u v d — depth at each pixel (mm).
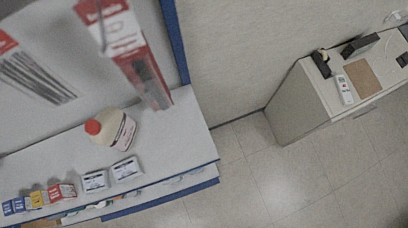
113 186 664
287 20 712
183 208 1651
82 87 569
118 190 660
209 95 1105
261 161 1763
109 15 261
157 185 1132
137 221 1615
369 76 1031
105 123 525
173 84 776
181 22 546
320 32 888
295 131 1389
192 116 738
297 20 733
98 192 657
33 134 677
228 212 1637
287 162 1754
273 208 1637
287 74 1260
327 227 1563
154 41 524
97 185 642
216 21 594
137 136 718
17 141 667
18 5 265
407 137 1782
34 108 548
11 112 509
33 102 522
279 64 1067
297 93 1199
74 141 713
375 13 887
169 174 677
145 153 699
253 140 1820
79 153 699
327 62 1029
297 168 1735
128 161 667
